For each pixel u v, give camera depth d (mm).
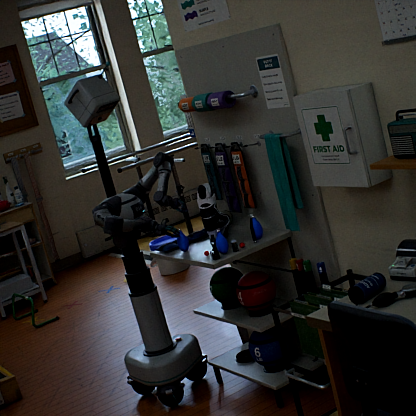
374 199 3365
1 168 7729
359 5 3071
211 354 4873
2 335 6378
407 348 2323
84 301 6739
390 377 2402
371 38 3077
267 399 4077
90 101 4023
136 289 4286
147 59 8680
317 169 3398
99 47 8394
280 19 3497
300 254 3911
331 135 3250
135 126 8432
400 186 3209
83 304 6658
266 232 4005
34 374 5312
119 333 5700
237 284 4042
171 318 5729
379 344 2387
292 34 3463
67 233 8095
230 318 4092
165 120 8799
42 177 7943
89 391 4787
